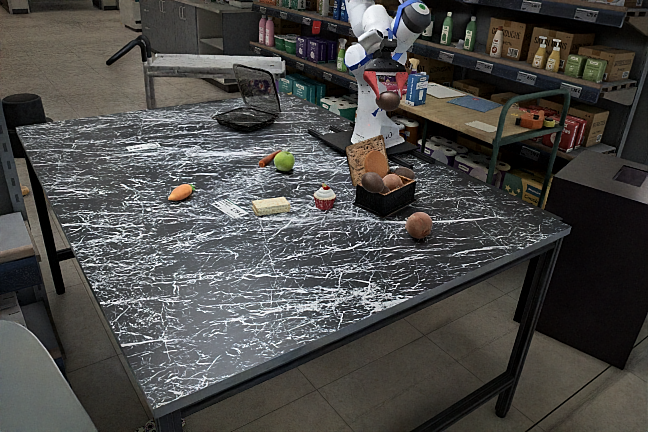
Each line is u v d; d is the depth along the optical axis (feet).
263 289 3.969
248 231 4.742
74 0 43.528
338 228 4.883
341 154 6.599
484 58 10.341
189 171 5.872
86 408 6.176
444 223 5.087
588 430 6.278
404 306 3.968
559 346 7.648
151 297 3.802
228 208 5.115
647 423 6.405
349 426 6.180
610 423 6.387
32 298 5.182
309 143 6.896
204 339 3.438
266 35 17.167
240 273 4.141
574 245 7.113
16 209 4.654
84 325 7.494
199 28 19.777
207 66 9.617
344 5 13.726
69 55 23.776
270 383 6.722
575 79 8.903
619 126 9.854
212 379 3.128
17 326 3.580
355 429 6.146
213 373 3.172
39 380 3.662
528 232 5.015
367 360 7.196
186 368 3.195
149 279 3.999
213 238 4.598
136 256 4.273
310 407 6.407
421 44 11.613
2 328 3.554
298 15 15.254
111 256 4.252
